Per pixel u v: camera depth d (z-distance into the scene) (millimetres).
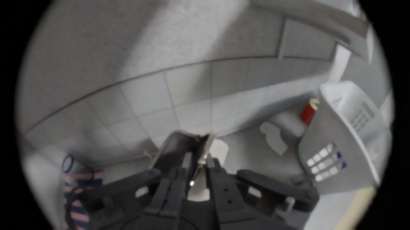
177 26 175
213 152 129
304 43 271
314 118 283
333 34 102
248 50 252
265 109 445
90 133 251
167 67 227
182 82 254
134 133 312
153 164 142
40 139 154
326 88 242
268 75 317
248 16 189
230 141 444
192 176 99
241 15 186
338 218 130
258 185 59
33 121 115
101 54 154
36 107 110
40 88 101
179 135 172
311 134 290
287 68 320
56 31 67
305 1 72
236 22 196
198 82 267
